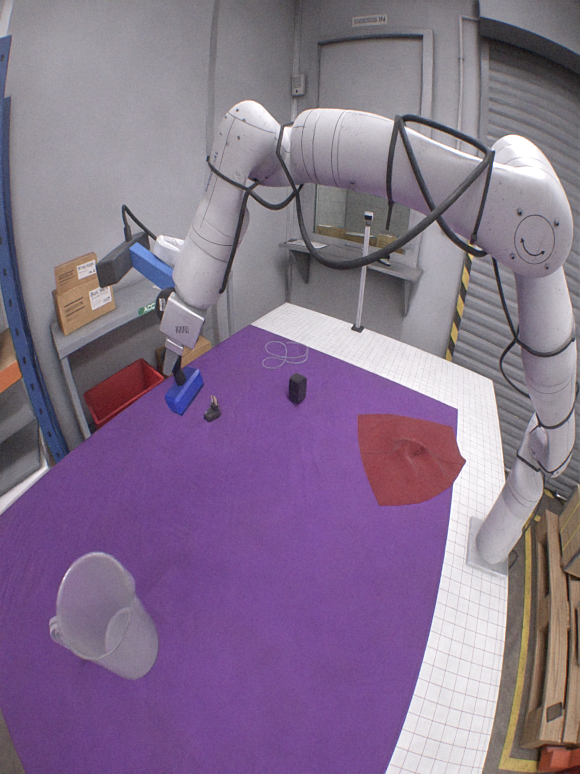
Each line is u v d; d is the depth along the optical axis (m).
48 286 0.830
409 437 0.848
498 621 0.394
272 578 0.511
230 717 0.299
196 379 0.431
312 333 1.387
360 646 0.409
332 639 0.421
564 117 0.734
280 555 0.553
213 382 1.022
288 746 0.272
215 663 0.368
